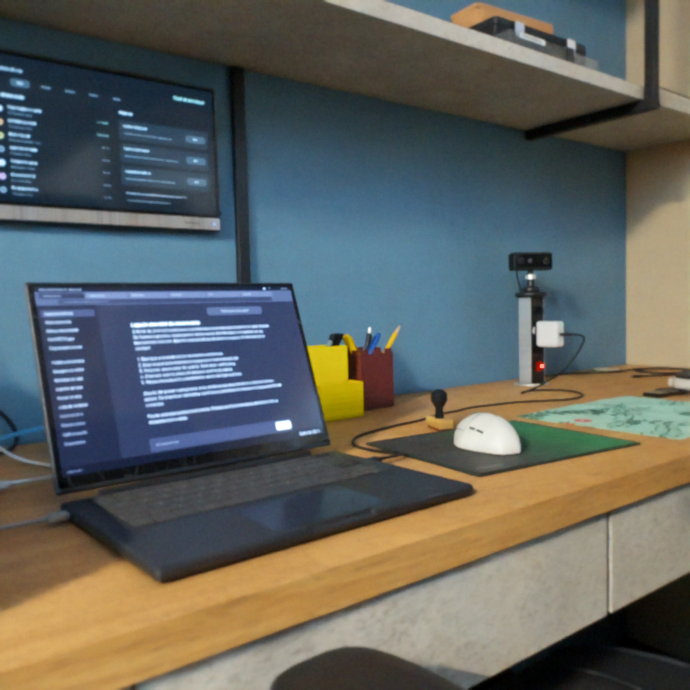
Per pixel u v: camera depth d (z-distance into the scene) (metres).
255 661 0.454
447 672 0.567
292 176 1.219
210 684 0.434
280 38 1.020
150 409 0.700
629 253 1.886
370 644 0.515
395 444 0.881
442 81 1.236
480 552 0.577
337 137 1.277
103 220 1.000
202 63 1.107
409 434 0.963
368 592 0.503
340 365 1.147
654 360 1.847
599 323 1.824
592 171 1.782
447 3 1.441
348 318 1.307
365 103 1.315
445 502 0.631
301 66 1.141
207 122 1.096
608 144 1.775
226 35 1.004
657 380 1.517
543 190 1.660
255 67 1.140
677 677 0.760
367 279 1.332
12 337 0.948
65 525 0.590
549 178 1.673
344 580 0.489
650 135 1.688
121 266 1.038
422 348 1.429
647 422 0.998
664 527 0.780
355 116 1.301
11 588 0.458
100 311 0.702
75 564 0.499
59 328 0.672
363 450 0.864
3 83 0.914
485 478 0.713
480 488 0.675
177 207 1.069
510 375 1.606
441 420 0.976
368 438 0.941
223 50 1.062
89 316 0.693
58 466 0.631
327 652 0.457
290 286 0.858
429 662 0.554
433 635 0.556
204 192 1.096
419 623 0.546
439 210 1.446
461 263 1.492
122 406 0.684
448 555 0.553
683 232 1.767
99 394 0.674
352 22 0.969
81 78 0.975
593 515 0.679
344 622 0.499
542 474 0.723
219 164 1.132
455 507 0.614
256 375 0.787
